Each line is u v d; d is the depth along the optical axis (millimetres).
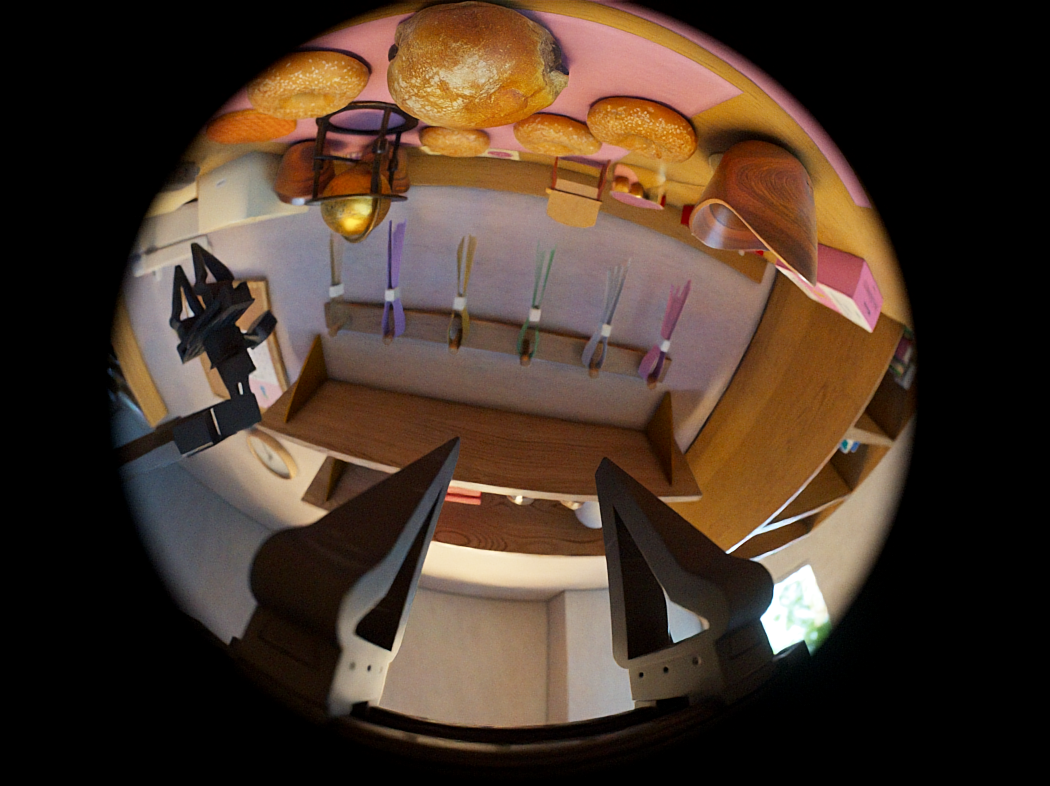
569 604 1484
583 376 572
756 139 69
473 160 331
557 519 738
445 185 358
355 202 183
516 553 628
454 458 90
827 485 474
